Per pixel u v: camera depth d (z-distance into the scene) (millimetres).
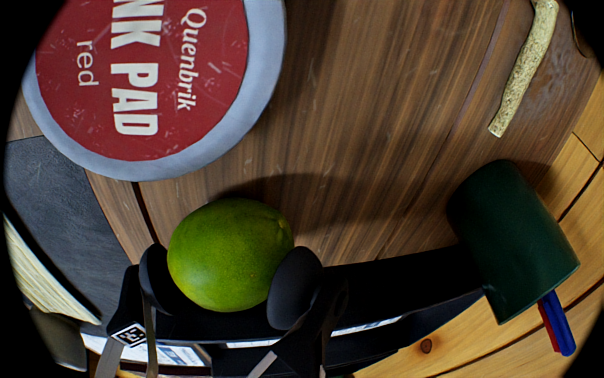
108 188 121
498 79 122
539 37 91
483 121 143
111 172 82
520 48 107
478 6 90
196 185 135
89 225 136
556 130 165
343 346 402
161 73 65
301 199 159
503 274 138
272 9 60
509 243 139
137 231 150
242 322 181
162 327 163
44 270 146
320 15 89
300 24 90
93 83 58
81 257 156
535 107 142
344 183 157
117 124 71
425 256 246
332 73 108
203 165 91
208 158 90
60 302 191
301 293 105
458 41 103
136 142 78
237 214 117
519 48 107
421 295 216
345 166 148
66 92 56
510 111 126
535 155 183
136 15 50
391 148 145
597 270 142
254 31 64
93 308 225
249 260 110
